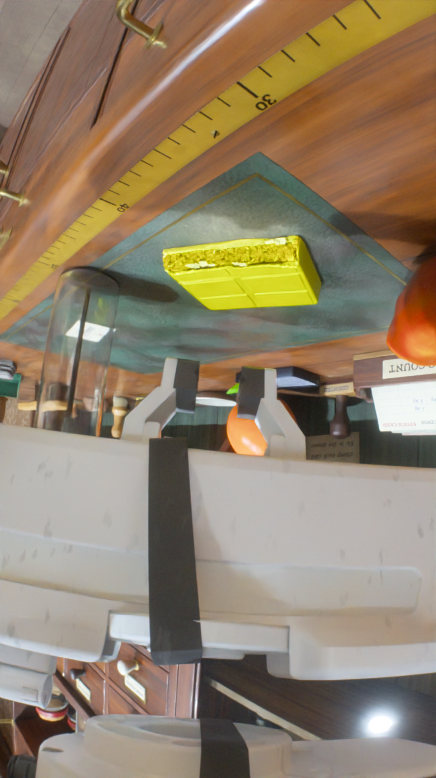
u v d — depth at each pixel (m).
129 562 0.124
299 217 0.205
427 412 0.403
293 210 0.199
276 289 0.256
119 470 0.138
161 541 0.118
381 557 0.130
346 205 0.190
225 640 0.100
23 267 0.282
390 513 0.139
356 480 0.145
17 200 0.431
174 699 0.524
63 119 0.377
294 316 0.347
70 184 0.188
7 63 0.964
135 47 0.253
